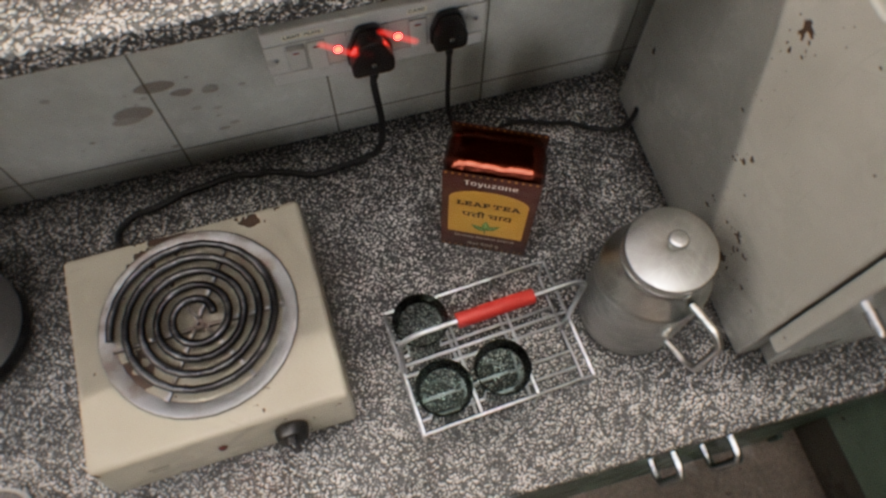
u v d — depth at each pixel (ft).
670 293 2.332
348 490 2.659
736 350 2.793
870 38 1.763
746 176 2.427
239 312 2.638
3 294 2.717
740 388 2.811
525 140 2.543
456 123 2.579
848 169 1.945
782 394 2.803
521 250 2.978
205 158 3.183
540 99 3.345
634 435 2.739
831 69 1.916
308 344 2.590
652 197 3.142
